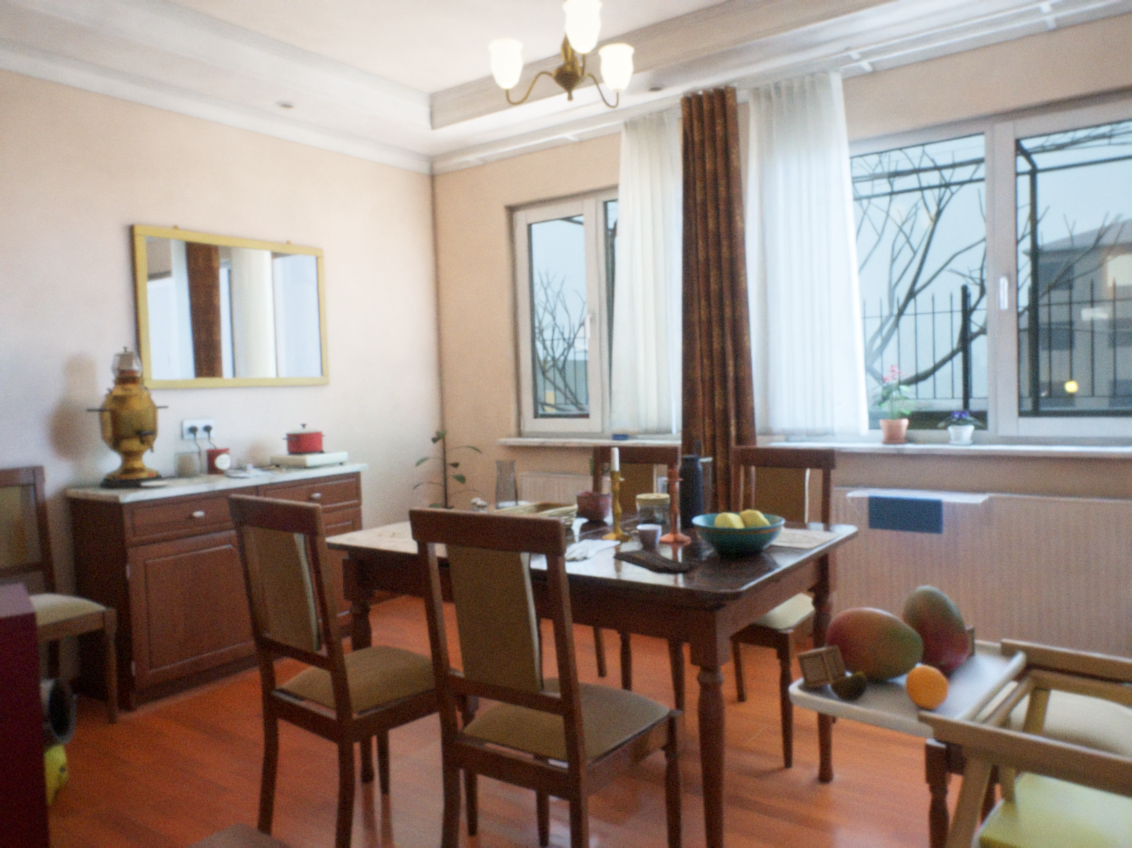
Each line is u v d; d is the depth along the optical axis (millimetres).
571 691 1673
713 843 1927
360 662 2277
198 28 3434
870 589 3646
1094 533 3155
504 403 4952
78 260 3520
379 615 4557
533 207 4847
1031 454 3300
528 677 1732
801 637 2712
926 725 1151
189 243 3897
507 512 2664
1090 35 3187
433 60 3980
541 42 3811
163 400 3812
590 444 4510
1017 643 1440
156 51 3399
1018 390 3458
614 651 3820
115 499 3218
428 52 3882
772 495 3053
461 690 1846
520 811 2419
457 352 5147
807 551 2200
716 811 1920
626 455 3395
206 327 3964
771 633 2636
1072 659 1385
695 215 3762
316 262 4467
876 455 3728
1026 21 3132
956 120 3514
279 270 4286
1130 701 1299
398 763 2755
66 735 2616
